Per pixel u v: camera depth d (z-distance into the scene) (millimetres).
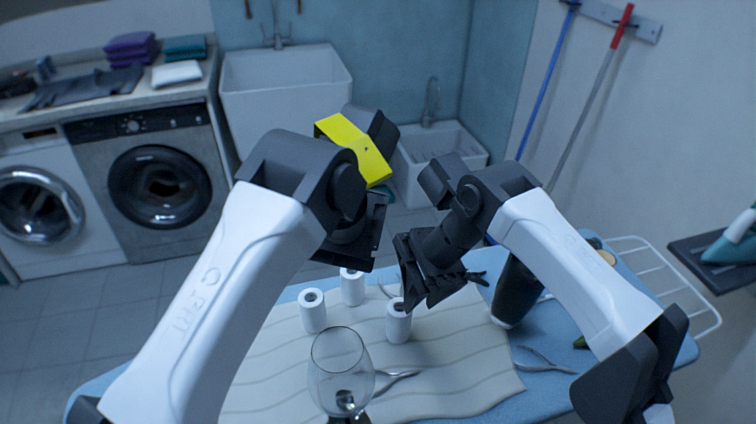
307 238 288
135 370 235
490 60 2133
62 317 1728
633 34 1220
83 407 226
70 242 1819
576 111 1581
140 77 1592
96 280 1914
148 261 2004
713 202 1072
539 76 1768
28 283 1873
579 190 1646
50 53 1745
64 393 1445
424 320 728
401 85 2401
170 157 1647
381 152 377
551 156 1789
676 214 1206
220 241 270
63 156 1559
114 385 234
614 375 342
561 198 1770
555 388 628
